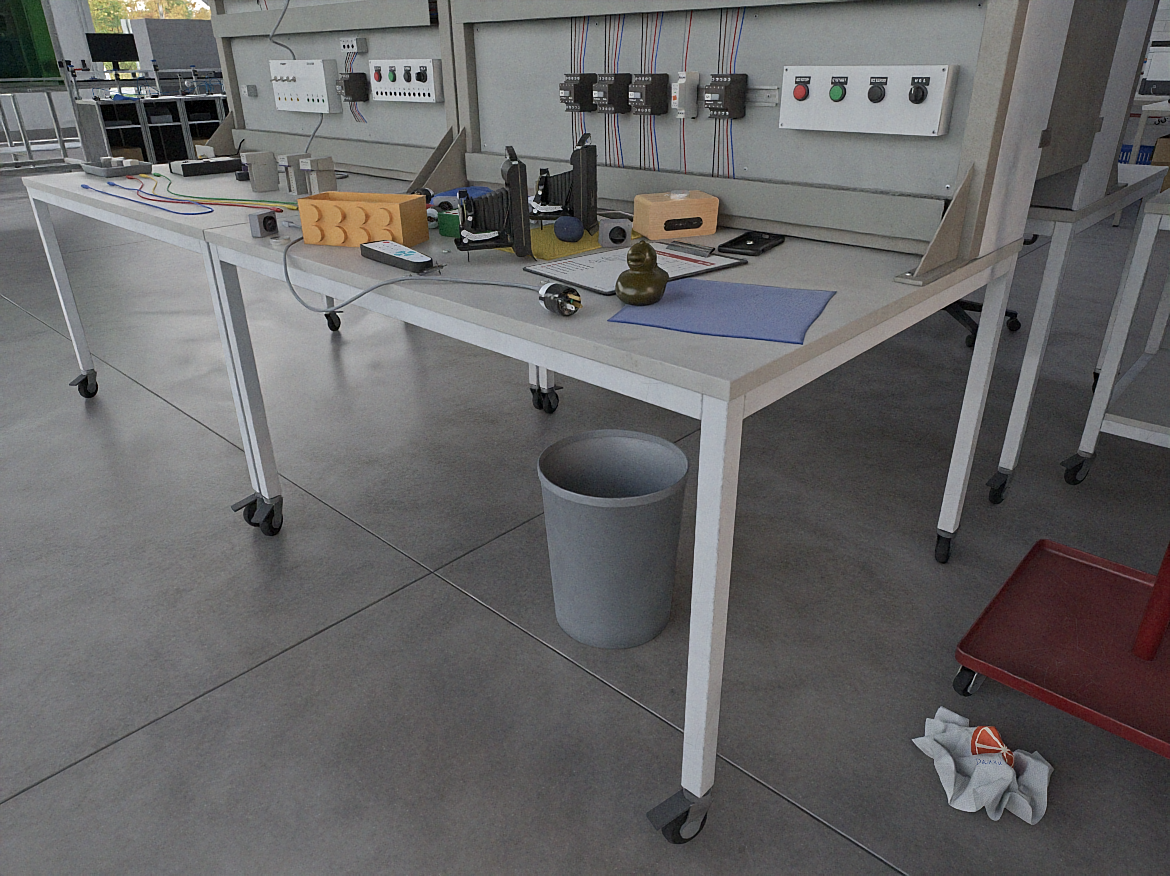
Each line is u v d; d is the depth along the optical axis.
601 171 1.788
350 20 2.235
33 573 1.863
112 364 3.151
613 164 1.825
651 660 1.567
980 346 1.612
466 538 1.975
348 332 3.482
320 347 3.305
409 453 2.405
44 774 1.335
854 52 1.386
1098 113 1.675
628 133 1.771
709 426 0.920
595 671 1.541
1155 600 1.393
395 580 1.819
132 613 1.723
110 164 2.636
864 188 1.448
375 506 2.122
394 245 1.432
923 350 3.176
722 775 1.315
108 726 1.430
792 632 1.638
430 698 1.482
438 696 1.486
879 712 1.436
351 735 1.403
